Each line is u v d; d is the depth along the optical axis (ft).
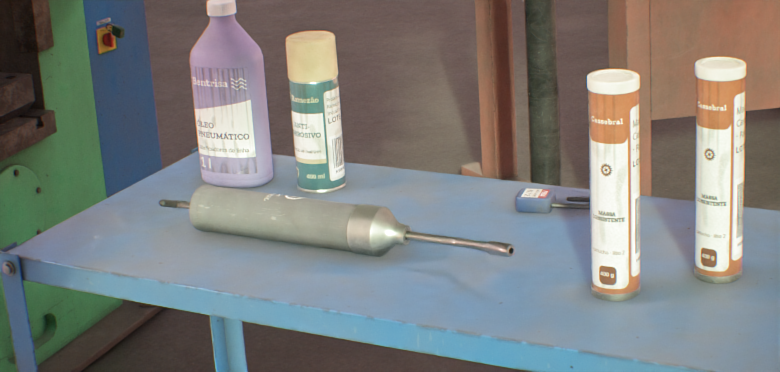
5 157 13.613
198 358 14.680
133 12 17.413
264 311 5.177
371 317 4.962
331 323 5.050
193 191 6.322
